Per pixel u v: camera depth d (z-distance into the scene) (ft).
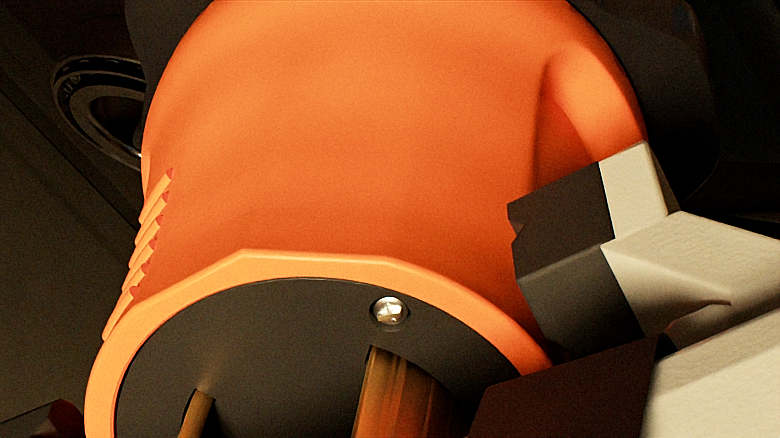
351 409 0.507
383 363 0.486
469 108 0.538
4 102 2.325
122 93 1.996
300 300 0.489
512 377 0.482
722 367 0.317
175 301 0.501
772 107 1.467
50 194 2.422
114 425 0.541
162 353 0.516
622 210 0.445
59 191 2.436
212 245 0.507
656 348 0.352
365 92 0.544
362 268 0.474
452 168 0.515
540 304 0.452
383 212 0.494
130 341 0.515
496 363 0.481
